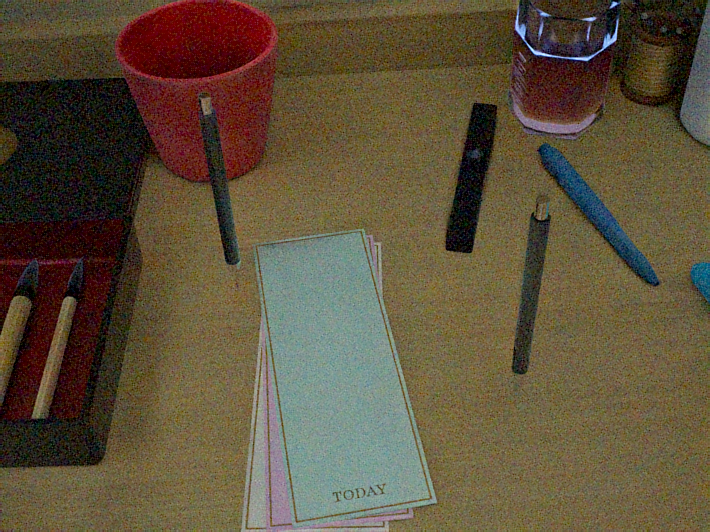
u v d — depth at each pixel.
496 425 0.523
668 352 0.558
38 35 0.729
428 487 0.492
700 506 0.485
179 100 0.609
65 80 0.741
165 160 0.673
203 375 0.552
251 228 0.641
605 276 0.603
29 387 0.542
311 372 0.548
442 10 0.742
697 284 0.583
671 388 0.539
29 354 0.559
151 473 0.506
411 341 0.568
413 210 0.651
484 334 0.571
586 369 0.550
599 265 0.610
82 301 0.589
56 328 0.564
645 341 0.564
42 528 0.483
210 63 0.698
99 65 0.749
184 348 0.567
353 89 0.755
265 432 0.520
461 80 0.761
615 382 0.543
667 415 0.526
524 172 0.678
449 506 0.488
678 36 0.695
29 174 0.659
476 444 0.515
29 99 0.723
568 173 0.656
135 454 0.514
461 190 0.644
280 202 0.660
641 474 0.499
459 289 0.597
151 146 0.708
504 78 0.762
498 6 0.745
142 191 0.671
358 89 0.755
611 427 0.521
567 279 0.602
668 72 0.714
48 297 0.592
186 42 0.685
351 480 0.496
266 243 0.625
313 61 0.762
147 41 0.665
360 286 0.596
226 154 0.654
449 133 0.712
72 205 0.634
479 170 0.658
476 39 0.760
